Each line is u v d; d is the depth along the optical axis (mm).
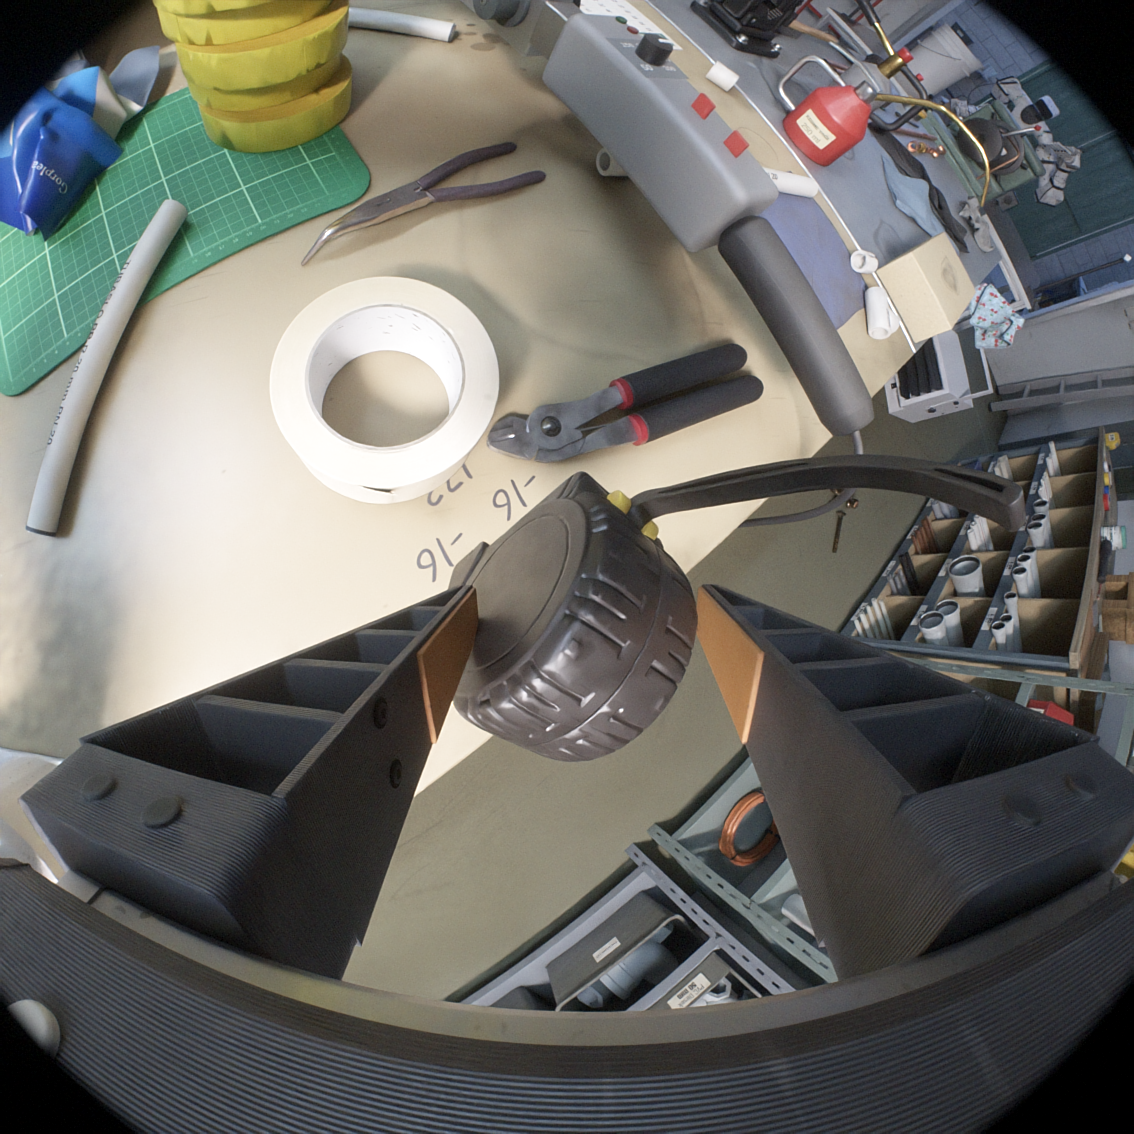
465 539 270
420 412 262
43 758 164
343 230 226
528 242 287
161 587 207
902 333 462
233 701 53
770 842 1257
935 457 1942
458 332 219
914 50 1035
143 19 597
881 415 1752
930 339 1494
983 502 54
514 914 1126
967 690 51
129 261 171
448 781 1081
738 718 81
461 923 1072
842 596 1597
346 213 225
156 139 180
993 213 1258
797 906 849
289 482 235
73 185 145
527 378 285
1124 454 1615
